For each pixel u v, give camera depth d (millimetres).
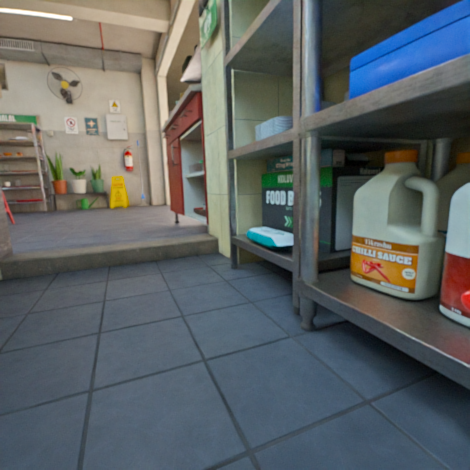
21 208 4914
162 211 3955
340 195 725
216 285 916
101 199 5379
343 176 720
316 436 354
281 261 735
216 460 327
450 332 374
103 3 3235
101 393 444
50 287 952
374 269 523
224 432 365
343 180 722
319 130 520
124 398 431
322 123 486
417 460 316
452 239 395
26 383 472
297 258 662
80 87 4965
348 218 748
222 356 533
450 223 400
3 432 374
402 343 381
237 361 514
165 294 854
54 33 4116
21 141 4406
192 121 1550
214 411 400
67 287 946
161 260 1260
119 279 1012
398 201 491
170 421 385
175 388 449
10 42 4136
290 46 833
